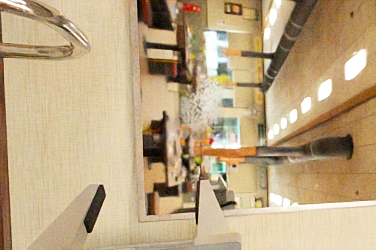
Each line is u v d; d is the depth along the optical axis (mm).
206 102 605
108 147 570
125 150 579
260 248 660
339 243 718
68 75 550
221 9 614
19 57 466
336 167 693
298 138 665
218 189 614
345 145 700
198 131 601
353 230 729
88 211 178
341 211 719
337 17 692
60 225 166
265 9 641
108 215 571
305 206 672
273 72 647
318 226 701
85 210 177
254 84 635
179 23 590
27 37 531
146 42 572
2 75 518
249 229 652
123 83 577
